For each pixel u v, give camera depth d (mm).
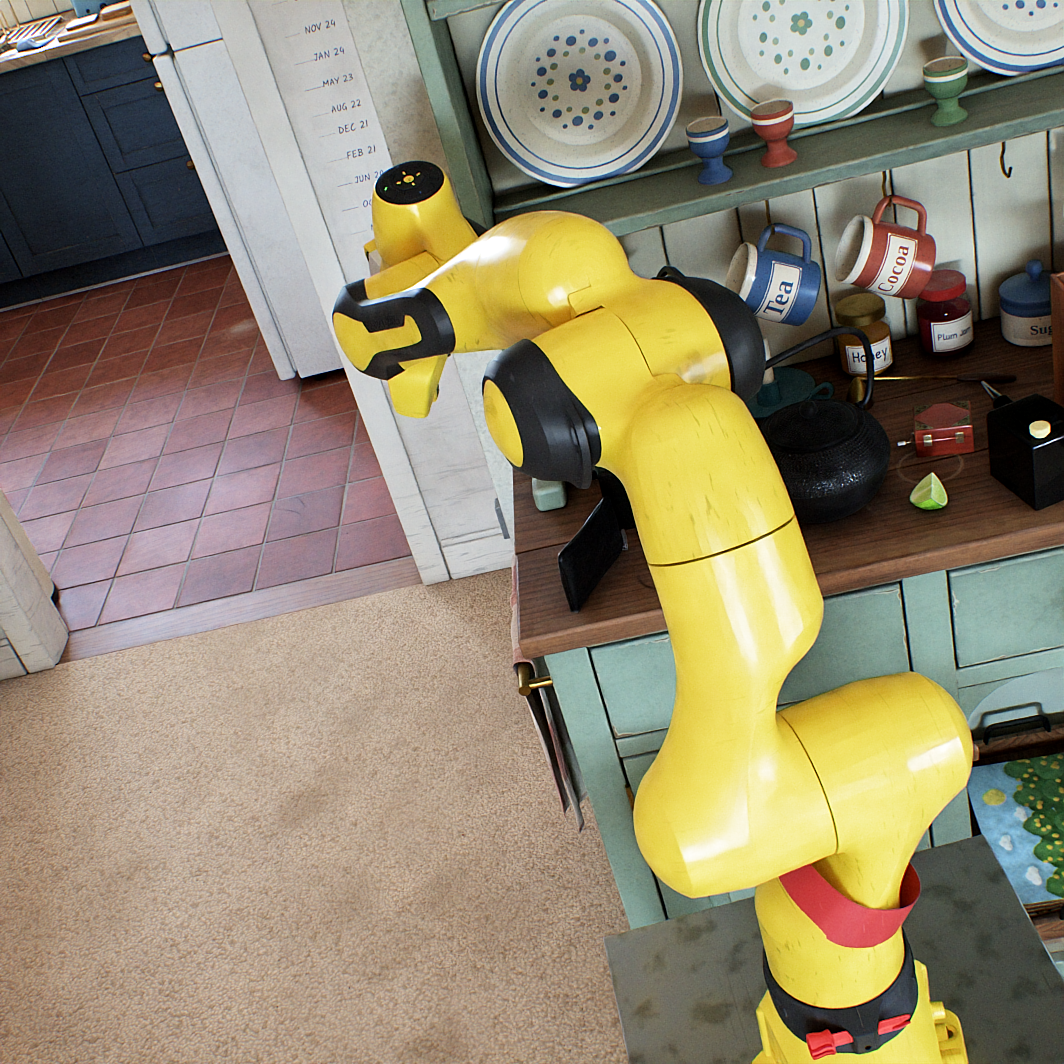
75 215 5234
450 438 3030
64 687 3261
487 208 1614
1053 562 1524
